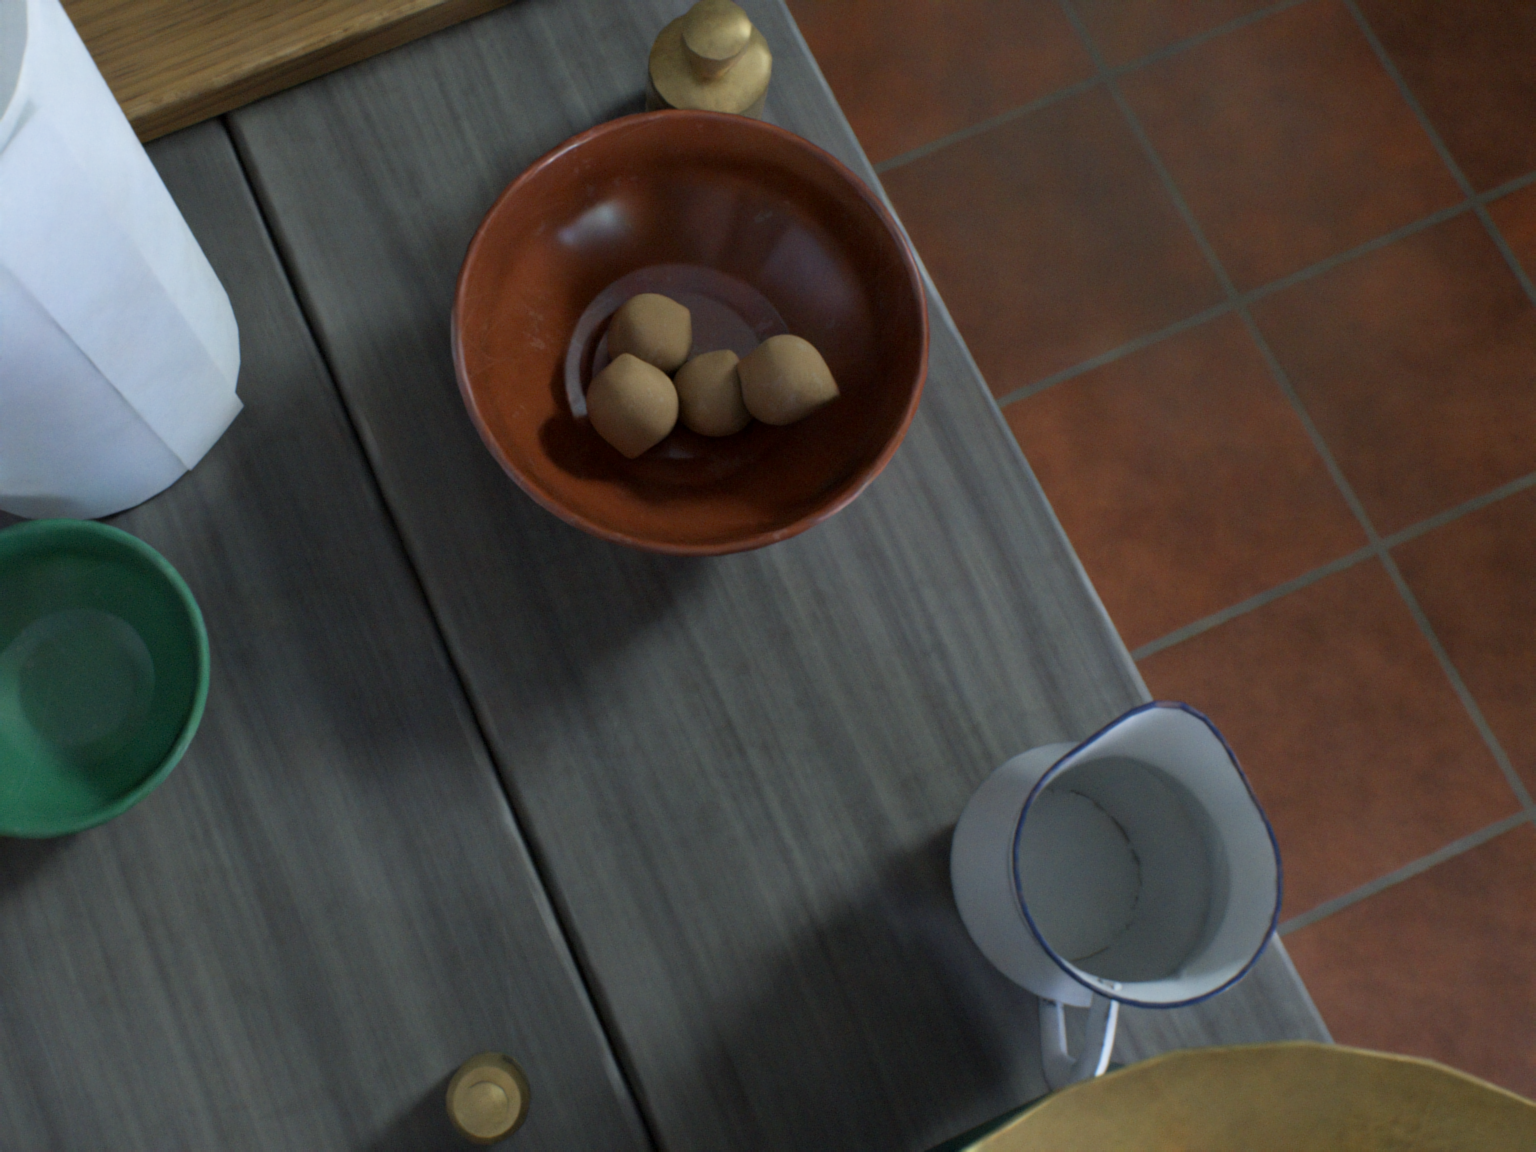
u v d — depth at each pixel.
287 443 0.567
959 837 0.493
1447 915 1.355
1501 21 1.568
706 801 0.536
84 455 0.498
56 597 0.539
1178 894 0.505
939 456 0.566
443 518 0.560
